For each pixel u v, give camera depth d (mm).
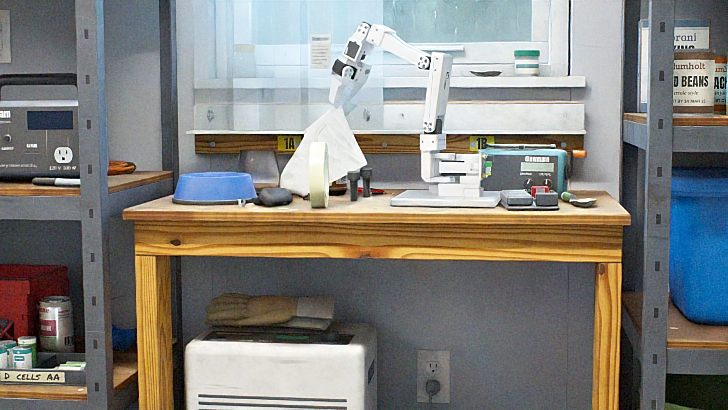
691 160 2237
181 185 2025
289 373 2028
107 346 1918
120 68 2378
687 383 2154
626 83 2187
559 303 2303
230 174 2118
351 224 1908
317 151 1895
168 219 1919
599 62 2242
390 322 2355
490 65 2316
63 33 2387
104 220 1899
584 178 2270
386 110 2273
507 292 2315
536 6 2295
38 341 2201
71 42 2386
